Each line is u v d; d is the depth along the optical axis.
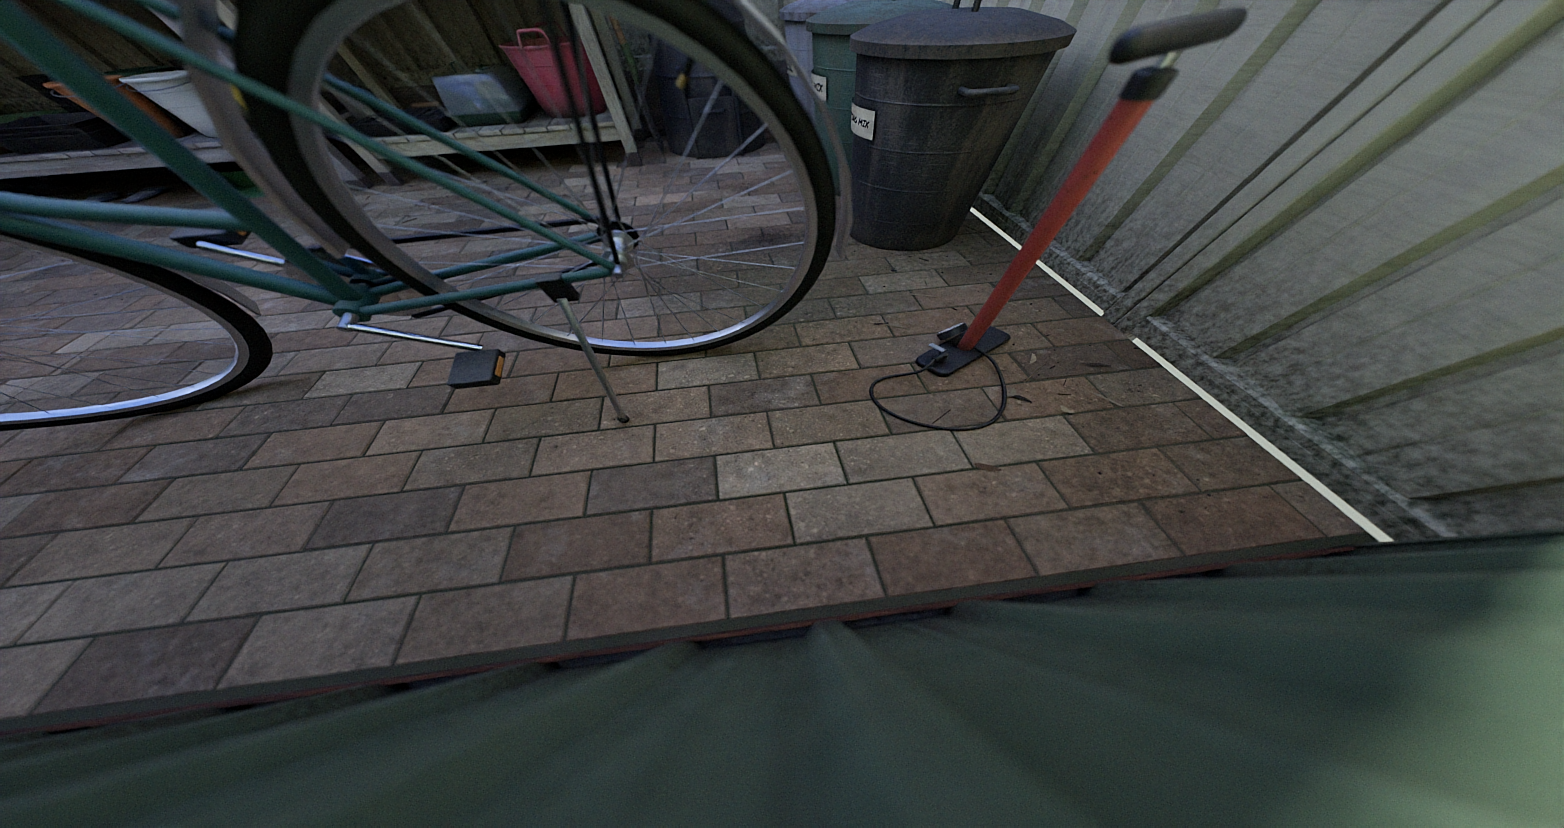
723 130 1.693
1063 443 0.690
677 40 0.340
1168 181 0.764
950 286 1.033
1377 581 0.259
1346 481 0.585
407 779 0.134
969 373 0.813
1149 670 0.185
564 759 0.172
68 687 0.502
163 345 0.989
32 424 0.724
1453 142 0.462
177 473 0.720
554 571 0.575
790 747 0.152
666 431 0.742
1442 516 0.522
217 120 0.347
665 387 0.820
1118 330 0.885
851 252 1.169
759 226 1.312
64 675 0.511
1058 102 0.950
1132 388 0.769
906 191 0.978
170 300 1.136
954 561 0.563
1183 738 0.119
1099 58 0.834
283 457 0.736
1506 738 0.098
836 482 0.655
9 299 1.176
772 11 1.696
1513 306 0.440
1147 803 0.092
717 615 0.528
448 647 0.515
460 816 0.132
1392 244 0.509
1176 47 0.361
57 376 0.923
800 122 0.417
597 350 0.815
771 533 0.601
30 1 1.438
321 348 0.959
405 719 0.297
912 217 1.045
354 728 0.268
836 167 1.353
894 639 0.370
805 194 0.511
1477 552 0.325
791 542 0.590
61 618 0.558
